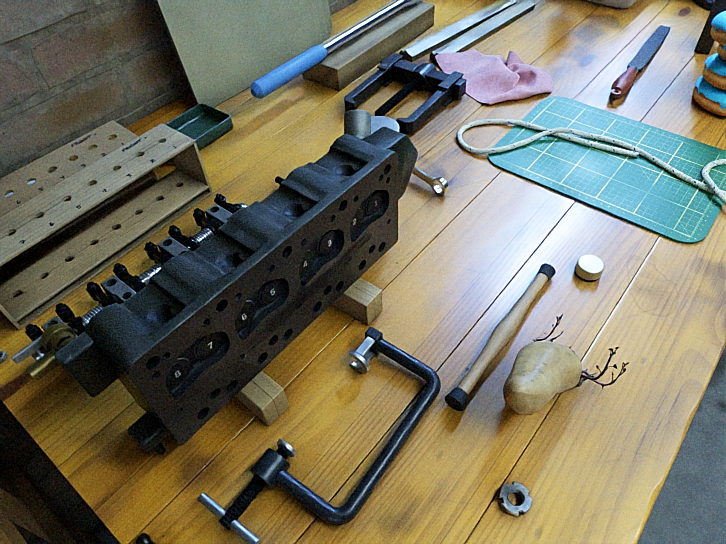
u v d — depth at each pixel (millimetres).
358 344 563
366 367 520
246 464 482
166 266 424
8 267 652
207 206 720
